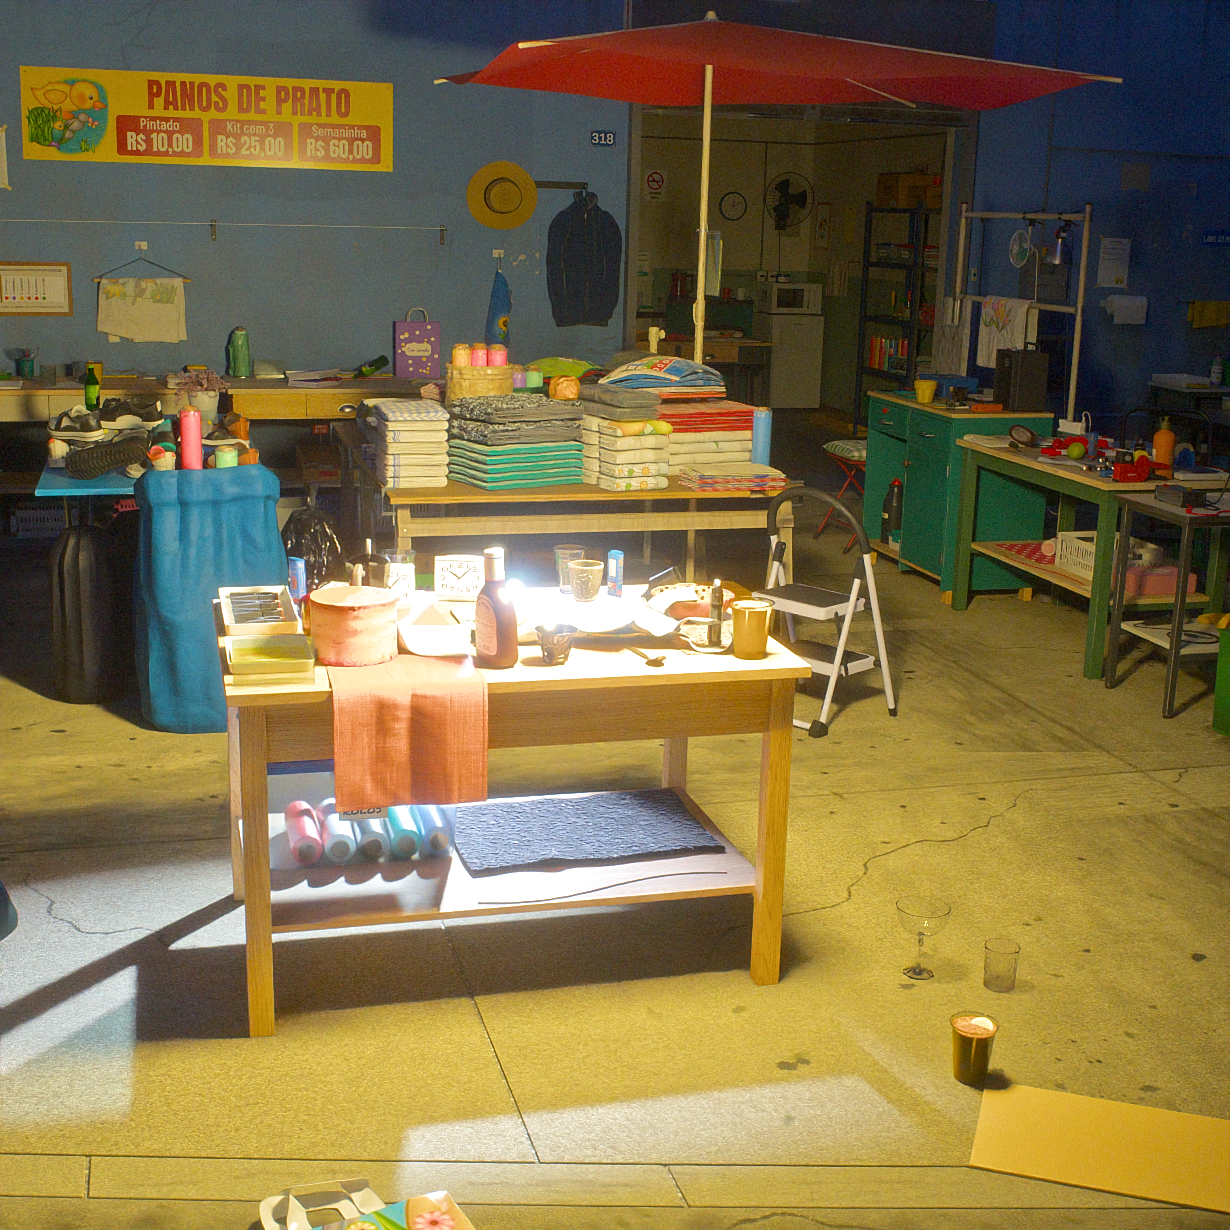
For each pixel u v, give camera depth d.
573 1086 3.171
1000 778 5.006
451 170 8.886
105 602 5.405
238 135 8.549
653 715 3.401
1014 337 7.573
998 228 9.818
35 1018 3.368
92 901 3.943
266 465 8.992
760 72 6.548
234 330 8.783
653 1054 3.302
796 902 4.058
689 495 5.658
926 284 12.345
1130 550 6.347
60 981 3.532
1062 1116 3.093
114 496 8.814
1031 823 4.635
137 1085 3.124
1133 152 9.912
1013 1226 2.757
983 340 7.861
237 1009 3.435
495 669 3.336
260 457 8.973
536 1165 2.903
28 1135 2.942
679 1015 3.467
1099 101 9.796
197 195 8.569
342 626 3.297
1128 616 7.141
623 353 9.350
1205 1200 2.830
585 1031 3.387
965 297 8.052
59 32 8.204
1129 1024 3.474
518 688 3.266
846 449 8.279
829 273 13.851
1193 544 8.261
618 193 9.159
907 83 6.326
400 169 8.813
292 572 3.786
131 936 3.761
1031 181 9.802
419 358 8.904
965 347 7.991
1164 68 9.857
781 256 14.499
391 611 3.348
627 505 9.509
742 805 4.718
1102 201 9.958
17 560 7.636
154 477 4.981
